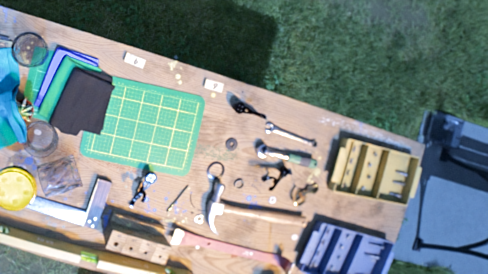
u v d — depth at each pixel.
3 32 0.854
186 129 0.839
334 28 1.571
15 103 0.746
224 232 0.831
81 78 0.815
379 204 0.829
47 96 0.823
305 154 0.837
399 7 1.603
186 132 0.839
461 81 1.537
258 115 0.794
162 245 0.763
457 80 1.590
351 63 1.558
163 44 1.578
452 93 1.555
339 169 0.803
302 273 0.824
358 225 0.827
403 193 0.820
